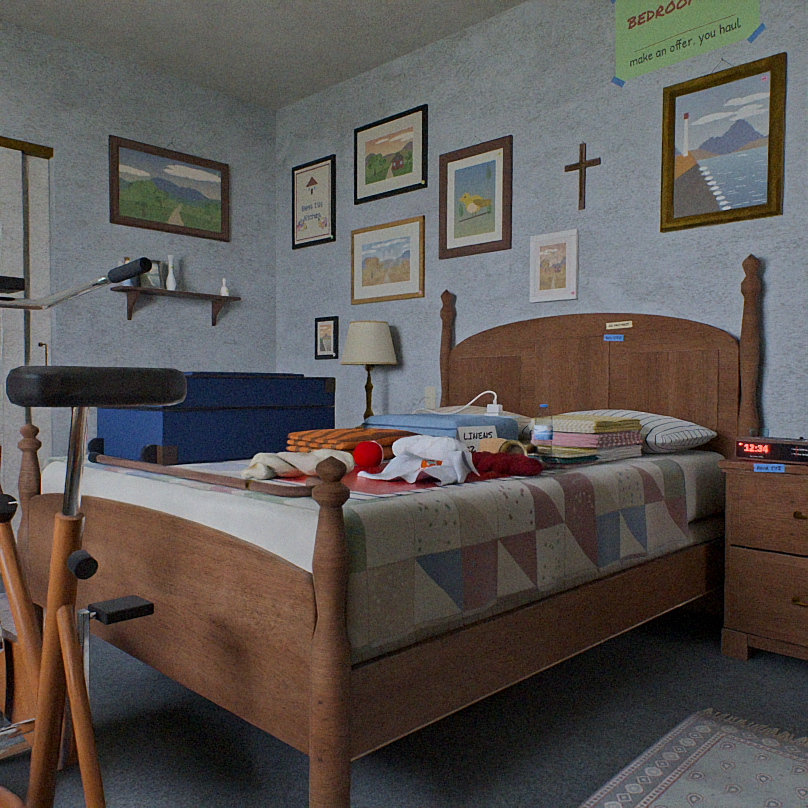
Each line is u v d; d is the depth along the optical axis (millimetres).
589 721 1926
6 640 1460
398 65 3969
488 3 3409
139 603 1366
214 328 4456
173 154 4214
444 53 3742
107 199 3982
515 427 2605
